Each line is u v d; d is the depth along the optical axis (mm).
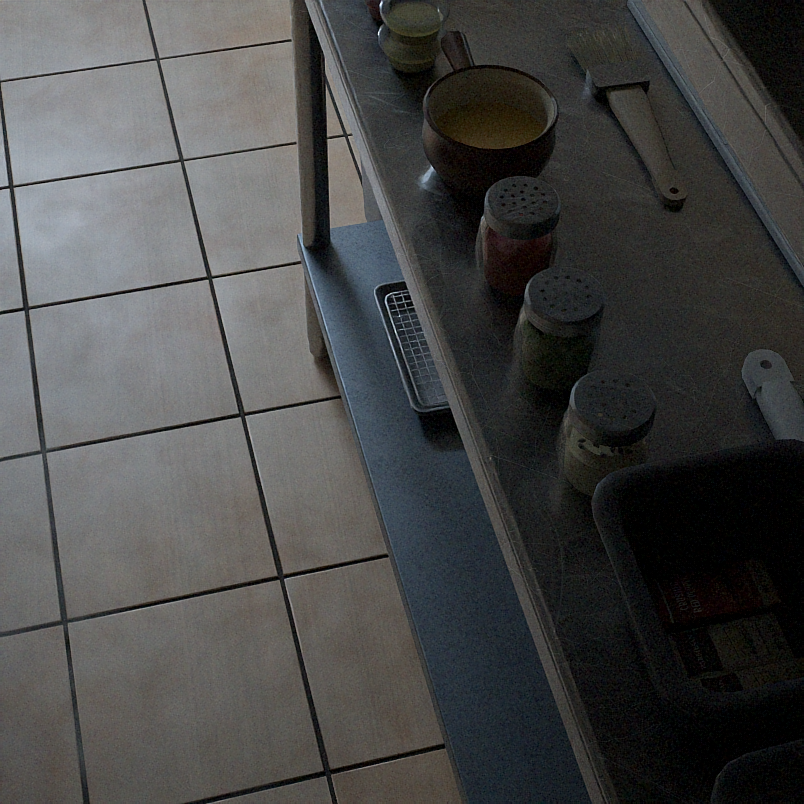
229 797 1808
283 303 2352
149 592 1995
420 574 1726
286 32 2820
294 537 2057
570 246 1150
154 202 2502
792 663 897
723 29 511
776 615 926
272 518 2078
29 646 1938
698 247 1151
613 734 878
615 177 1204
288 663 1927
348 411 1899
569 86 1280
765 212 1164
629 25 1340
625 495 872
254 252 2427
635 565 839
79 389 2228
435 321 1101
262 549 2044
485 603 1702
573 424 944
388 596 1997
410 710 1886
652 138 1221
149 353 2278
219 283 2379
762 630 917
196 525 2068
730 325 1097
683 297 1116
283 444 2165
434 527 1770
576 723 898
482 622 1685
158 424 2186
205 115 2655
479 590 1713
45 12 2850
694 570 944
